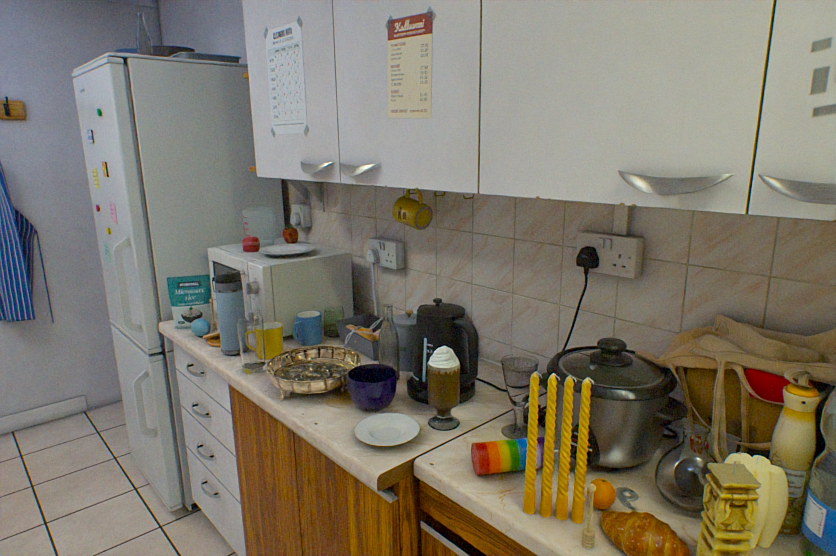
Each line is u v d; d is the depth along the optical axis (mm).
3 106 2718
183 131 2015
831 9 663
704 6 765
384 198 1873
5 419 2954
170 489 2219
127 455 2746
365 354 1684
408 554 1187
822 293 986
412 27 1192
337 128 1466
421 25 1171
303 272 1828
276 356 1531
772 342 955
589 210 1303
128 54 1857
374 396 1302
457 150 1157
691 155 811
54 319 3036
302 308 1850
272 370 1499
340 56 1402
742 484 749
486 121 1086
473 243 1600
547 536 905
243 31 2414
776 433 886
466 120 1124
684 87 802
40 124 2843
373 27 1289
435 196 1686
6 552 2097
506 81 1034
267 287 1753
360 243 2023
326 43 1437
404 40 1218
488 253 1564
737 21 738
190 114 2020
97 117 2032
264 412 1535
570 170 965
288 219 2395
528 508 956
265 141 1774
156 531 2201
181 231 2072
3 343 2901
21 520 2276
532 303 1477
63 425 3050
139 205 1960
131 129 1903
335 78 1435
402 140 1280
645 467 1093
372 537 1208
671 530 855
